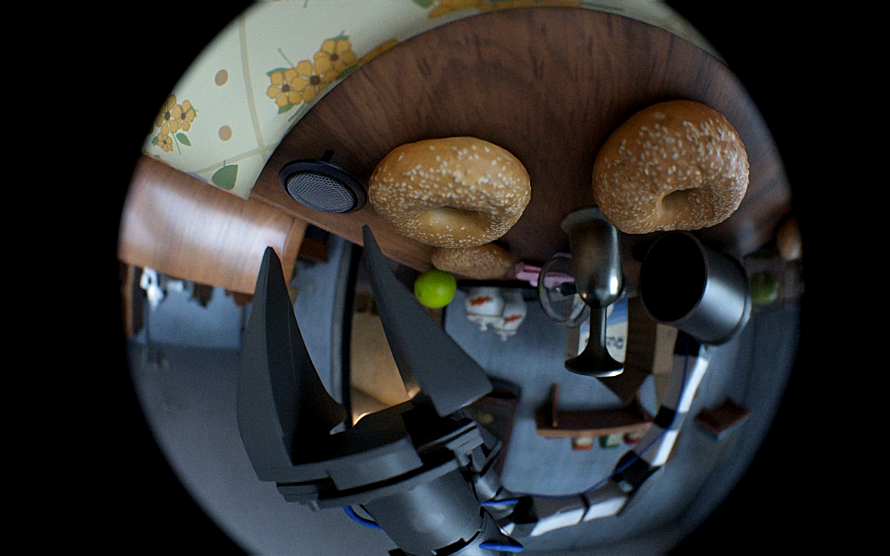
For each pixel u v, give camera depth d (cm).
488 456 16.8
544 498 16.9
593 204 10.0
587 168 7.2
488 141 6.9
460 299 88.5
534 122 5.5
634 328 38.6
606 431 43.3
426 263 30.6
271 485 44.9
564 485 52.3
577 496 15.4
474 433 5.5
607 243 9.9
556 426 53.2
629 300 43.0
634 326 38.8
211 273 10.9
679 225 5.7
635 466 13.9
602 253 10.0
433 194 7.1
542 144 6.6
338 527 41.8
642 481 10.0
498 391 65.5
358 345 322.6
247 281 16.1
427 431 7.6
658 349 27.3
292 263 21.6
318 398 6.8
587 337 26.6
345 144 6.8
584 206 10.4
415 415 8.7
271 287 5.1
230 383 136.4
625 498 10.2
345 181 7.7
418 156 6.2
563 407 64.4
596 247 10.3
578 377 65.2
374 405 269.4
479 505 5.8
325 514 48.9
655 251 11.8
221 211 10.7
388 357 295.9
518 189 7.3
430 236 11.9
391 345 8.8
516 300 56.0
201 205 7.6
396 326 6.0
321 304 124.9
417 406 9.1
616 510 9.5
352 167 8.6
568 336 31.4
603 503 11.5
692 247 9.6
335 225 16.6
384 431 5.6
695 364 13.6
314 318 126.3
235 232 13.4
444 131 6.5
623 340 25.4
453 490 5.5
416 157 6.3
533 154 7.3
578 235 11.4
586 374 9.2
